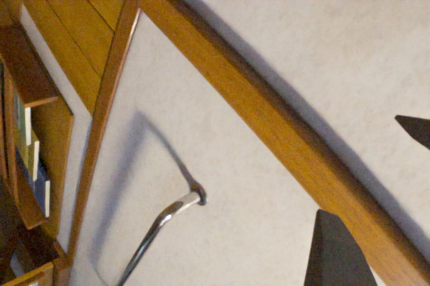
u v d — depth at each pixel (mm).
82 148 662
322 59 271
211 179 412
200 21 338
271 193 352
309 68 282
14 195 976
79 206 761
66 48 584
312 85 284
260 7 296
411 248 249
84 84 568
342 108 271
